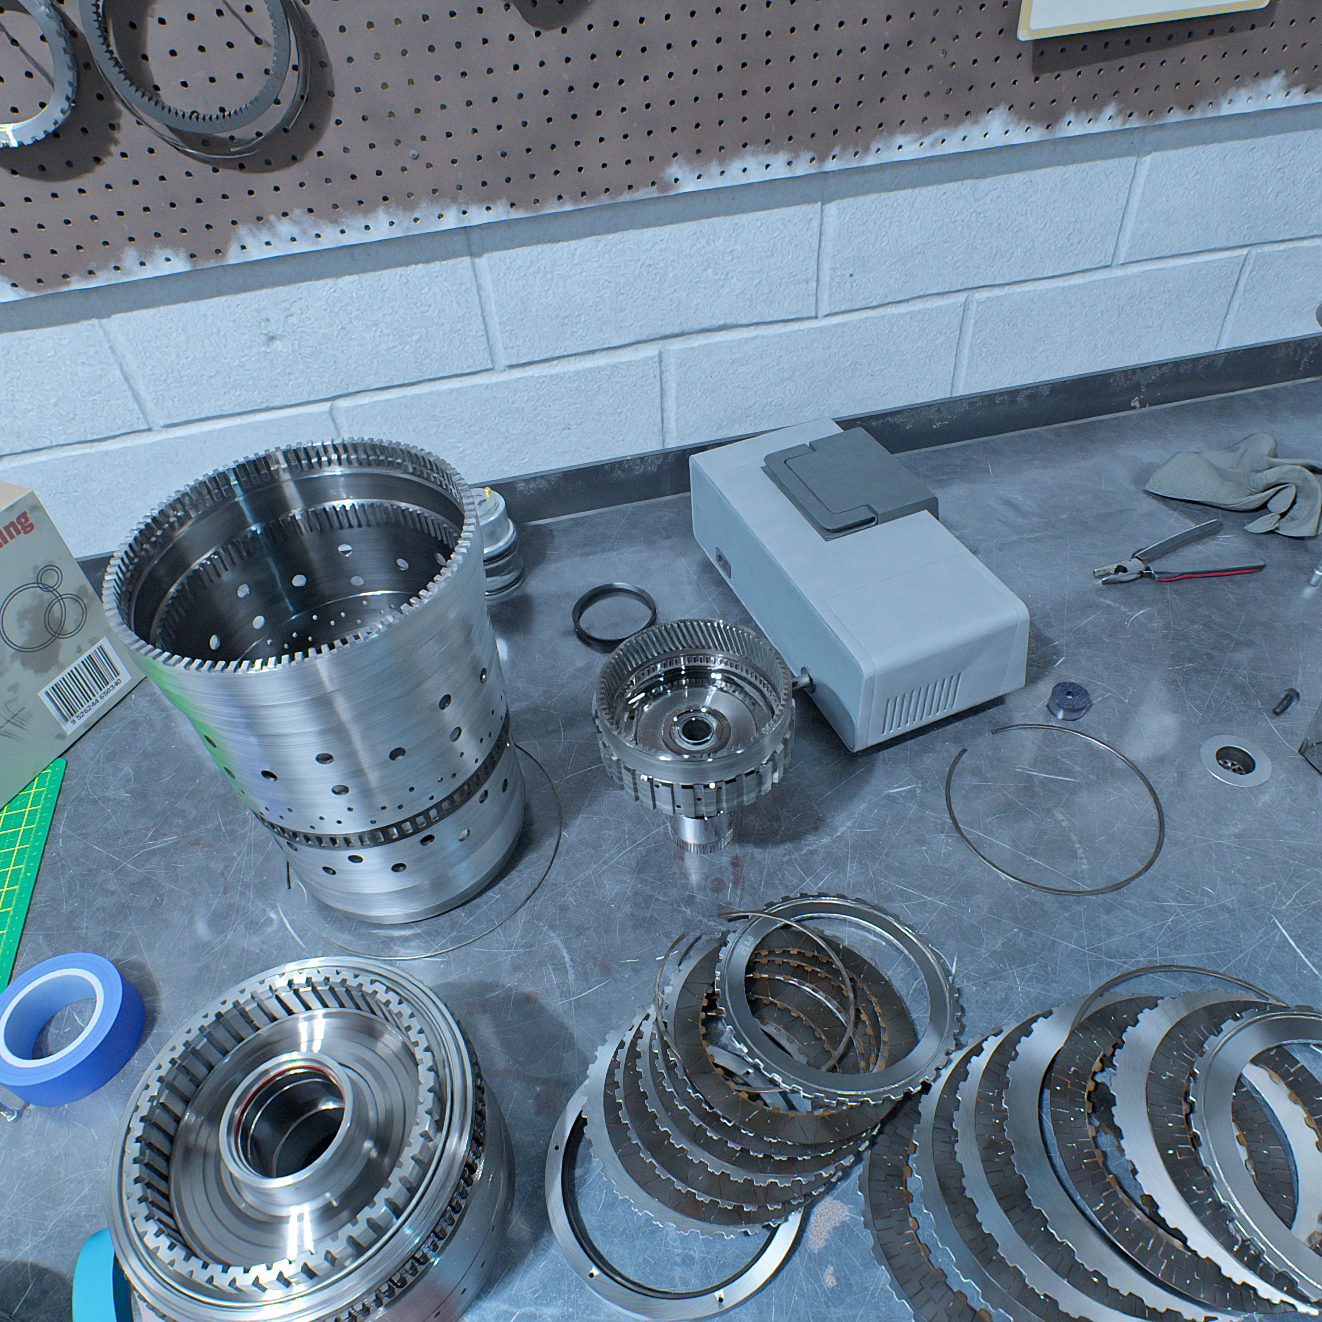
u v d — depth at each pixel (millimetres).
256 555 851
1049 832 934
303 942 904
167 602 774
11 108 872
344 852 812
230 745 716
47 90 866
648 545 1283
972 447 1391
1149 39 1050
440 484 799
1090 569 1193
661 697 895
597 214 1080
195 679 642
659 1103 749
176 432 1149
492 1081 802
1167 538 1205
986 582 972
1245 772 987
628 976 860
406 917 900
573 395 1227
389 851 818
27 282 971
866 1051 786
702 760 763
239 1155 617
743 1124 724
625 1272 698
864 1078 752
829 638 953
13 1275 720
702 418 1291
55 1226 743
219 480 800
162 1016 861
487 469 1272
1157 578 1164
